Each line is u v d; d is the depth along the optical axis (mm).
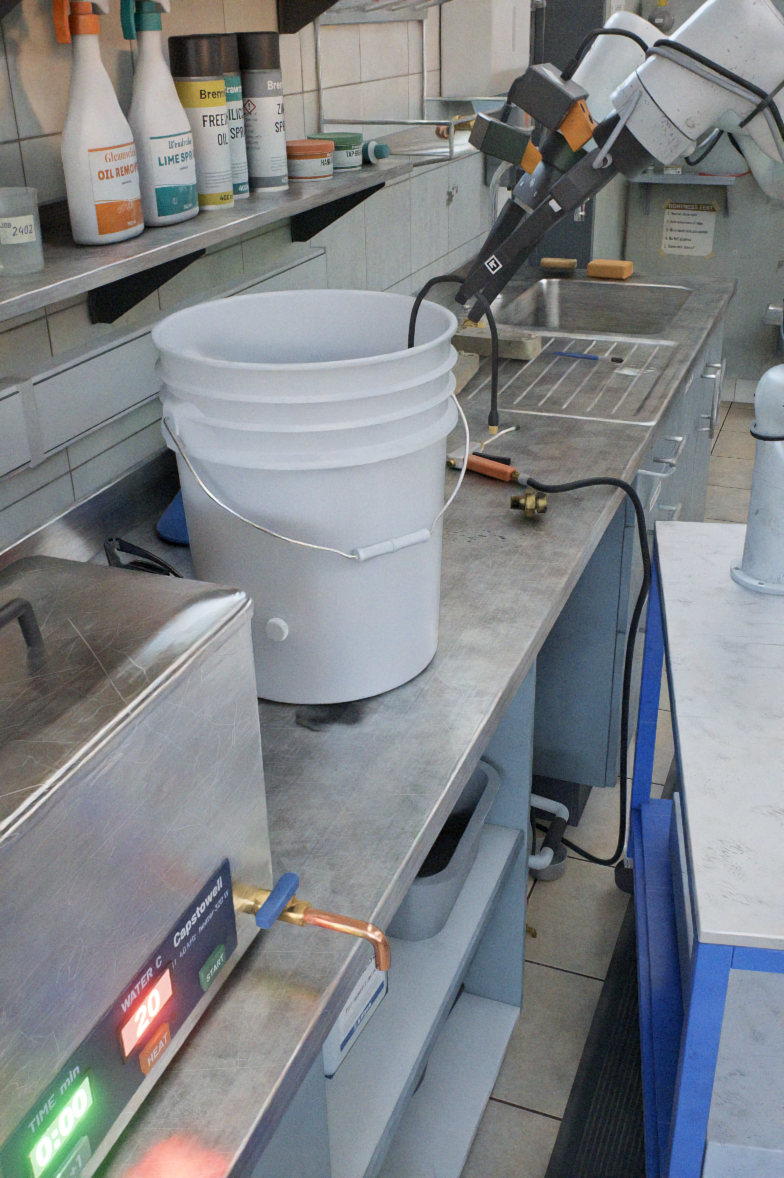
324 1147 955
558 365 2331
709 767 1284
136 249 1241
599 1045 1891
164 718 706
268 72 1541
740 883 1115
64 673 697
